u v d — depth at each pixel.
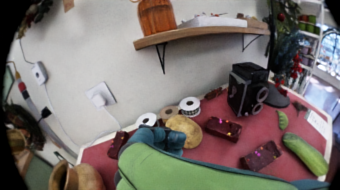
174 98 0.378
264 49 0.476
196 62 0.337
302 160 0.078
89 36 0.162
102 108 0.267
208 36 0.300
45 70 0.117
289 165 0.096
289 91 0.266
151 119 0.291
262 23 0.216
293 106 0.206
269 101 0.255
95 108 0.263
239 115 0.252
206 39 0.304
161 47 0.265
